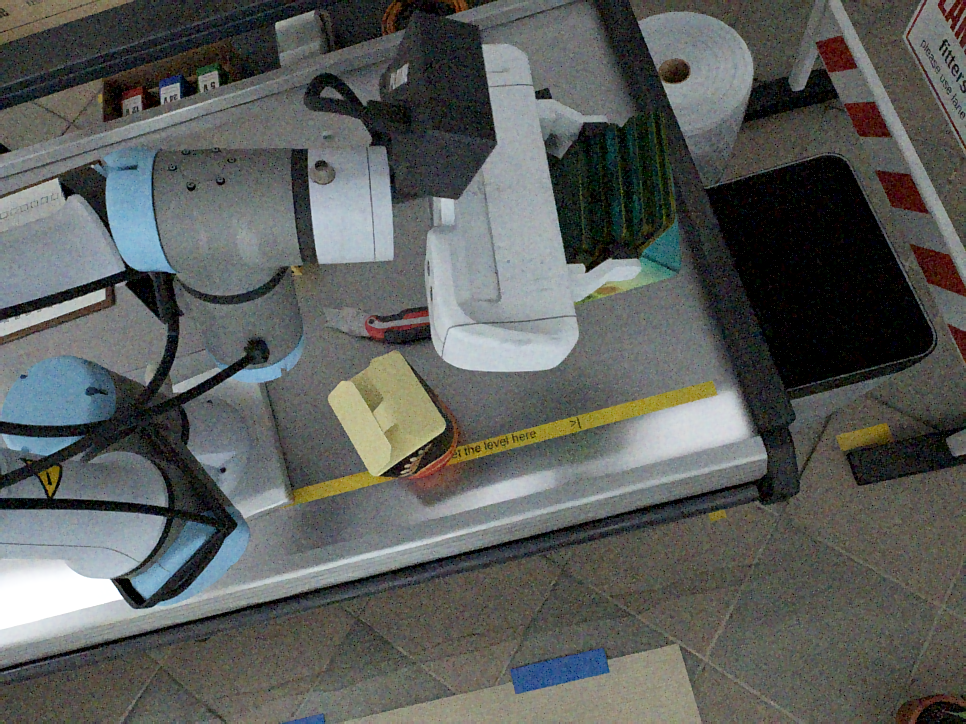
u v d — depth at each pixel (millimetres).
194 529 504
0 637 697
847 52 1400
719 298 674
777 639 1355
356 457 721
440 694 1423
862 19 1794
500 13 868
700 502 676
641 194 369
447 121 281
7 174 932
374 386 626
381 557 668
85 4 954
